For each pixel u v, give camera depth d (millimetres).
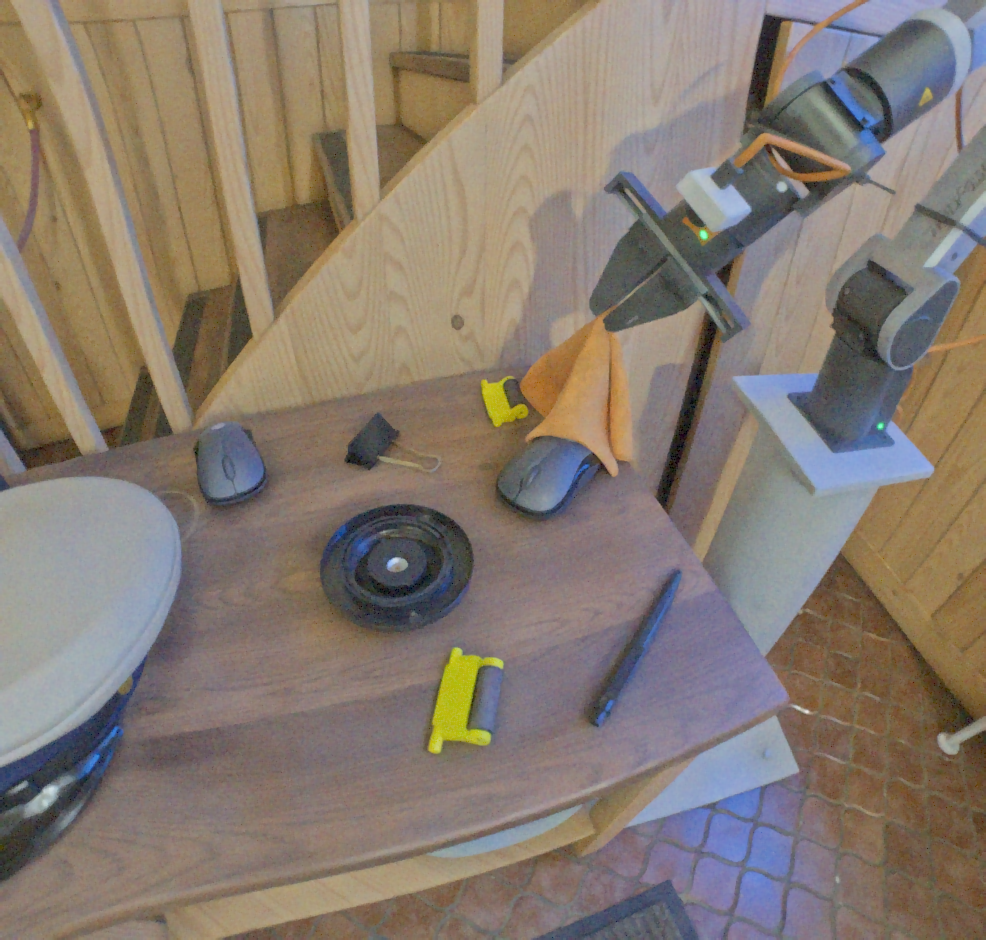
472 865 605
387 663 347
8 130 948
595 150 495
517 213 519
